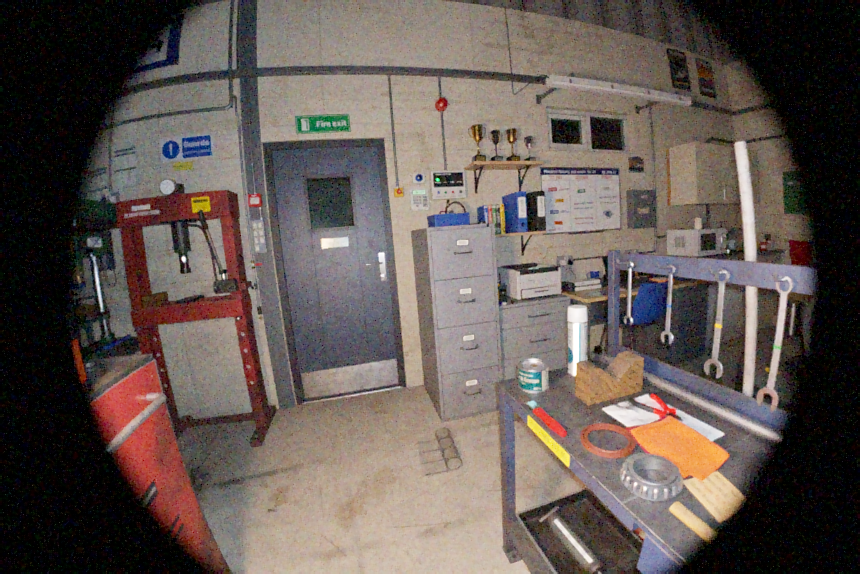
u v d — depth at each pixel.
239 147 2.178
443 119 2.577
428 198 2.586
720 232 2.921
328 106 2.347
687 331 2.632
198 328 2.279
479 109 2.643
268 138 2.265
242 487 1.609
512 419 1.104
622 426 0.794
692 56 3.196
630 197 3.060
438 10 2.461
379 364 2.724
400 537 1.301
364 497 1.549
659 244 3.278
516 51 2.667
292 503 1.507
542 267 2.459
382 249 2.627
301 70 2.218
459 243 2.079
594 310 3.068
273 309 2.396
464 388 2.205
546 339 2.360
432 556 1.199
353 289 2.603
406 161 2.539
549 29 2.722
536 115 2.778
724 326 2.909
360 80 2.382
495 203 2.767
